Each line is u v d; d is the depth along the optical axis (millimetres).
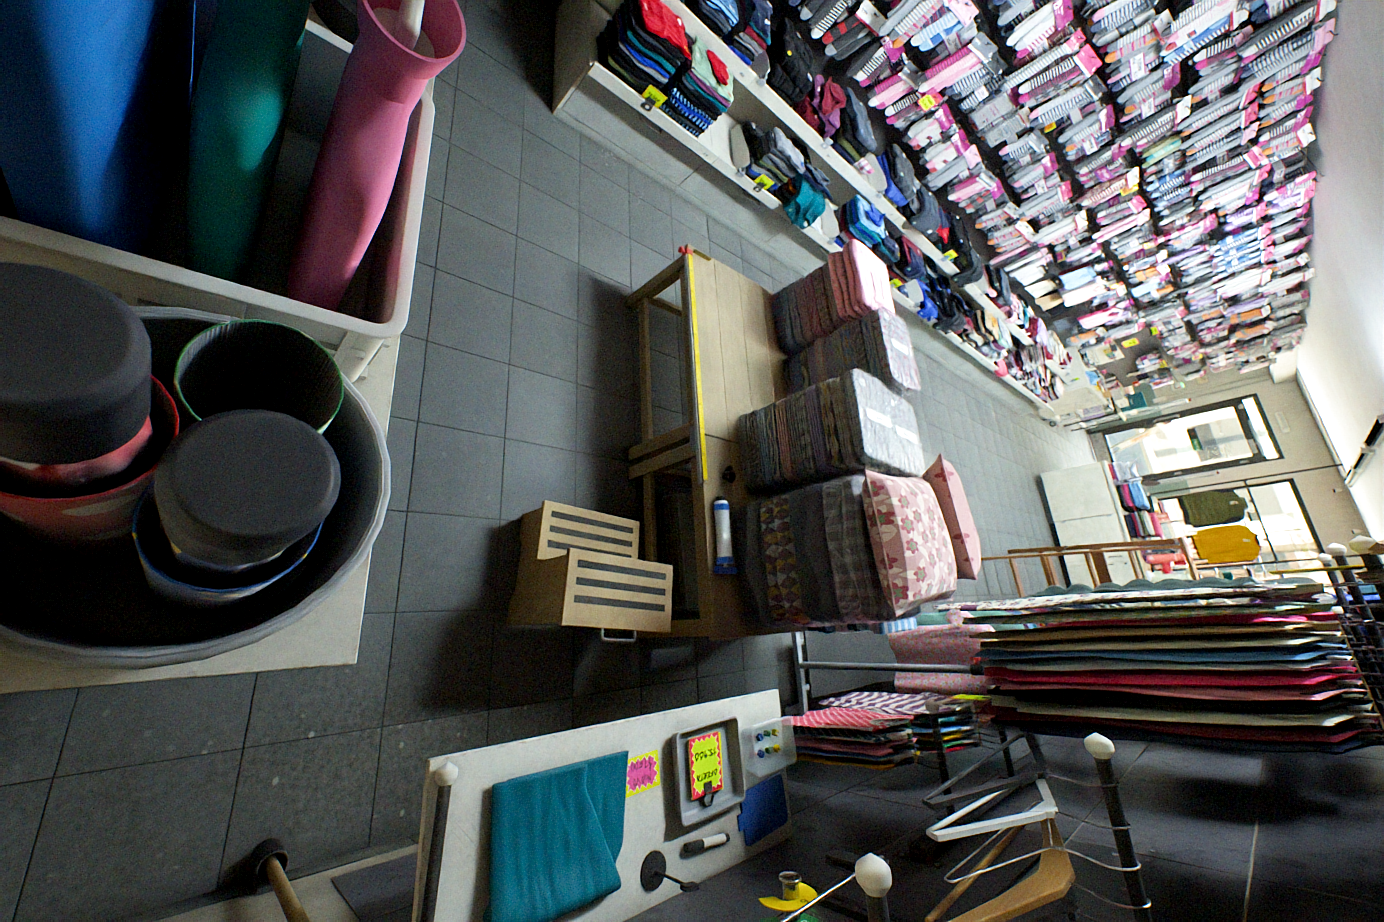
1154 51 3028
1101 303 5880
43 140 226
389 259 411
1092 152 3722
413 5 272
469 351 1940
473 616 1700
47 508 196
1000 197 4149
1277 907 900
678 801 1091
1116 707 1021
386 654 1512
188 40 324
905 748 1344
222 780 1228
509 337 2071
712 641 2353
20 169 239
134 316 160
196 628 337
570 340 2272
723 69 2505
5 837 1015
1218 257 4697
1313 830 1175
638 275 2681
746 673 2439
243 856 1218
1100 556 4577
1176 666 933
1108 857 1105
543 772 930
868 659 2893
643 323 2432
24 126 219
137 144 275
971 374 5753
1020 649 1099
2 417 138
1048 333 6155
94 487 213
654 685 2088
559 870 898
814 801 1527
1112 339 6719
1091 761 1757
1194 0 2761
